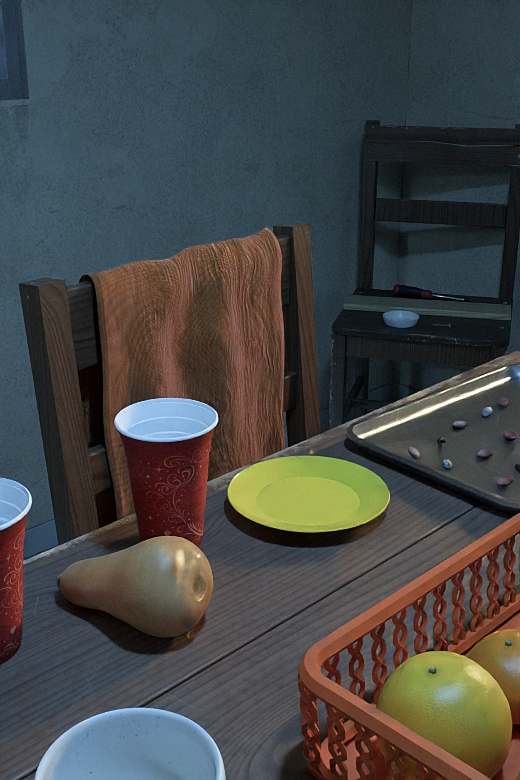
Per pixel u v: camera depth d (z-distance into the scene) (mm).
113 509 1115
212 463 1143
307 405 1257
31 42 1836
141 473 714
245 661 622
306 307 1224
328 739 506
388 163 2705
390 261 2833
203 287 1082
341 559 739
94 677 607
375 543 762
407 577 715
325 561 736
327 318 2694
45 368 950
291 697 589
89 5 1903
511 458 901
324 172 2524
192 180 2211
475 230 2638
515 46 2412
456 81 2560
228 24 2165
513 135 2357
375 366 2920
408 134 2425
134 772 486
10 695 591
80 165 1986
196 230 2260
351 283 2729
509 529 638
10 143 1860
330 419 2360
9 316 1961
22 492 618
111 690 595
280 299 1177
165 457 700
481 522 793
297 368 1241
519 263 2565
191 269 1067
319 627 657
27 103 1863
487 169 2561
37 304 928
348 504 807
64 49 1889
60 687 598
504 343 2168
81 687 598
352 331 2249
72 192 1990
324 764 519
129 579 622
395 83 2634
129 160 2070
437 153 2422
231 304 1104
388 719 463
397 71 2627
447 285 2754
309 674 495
